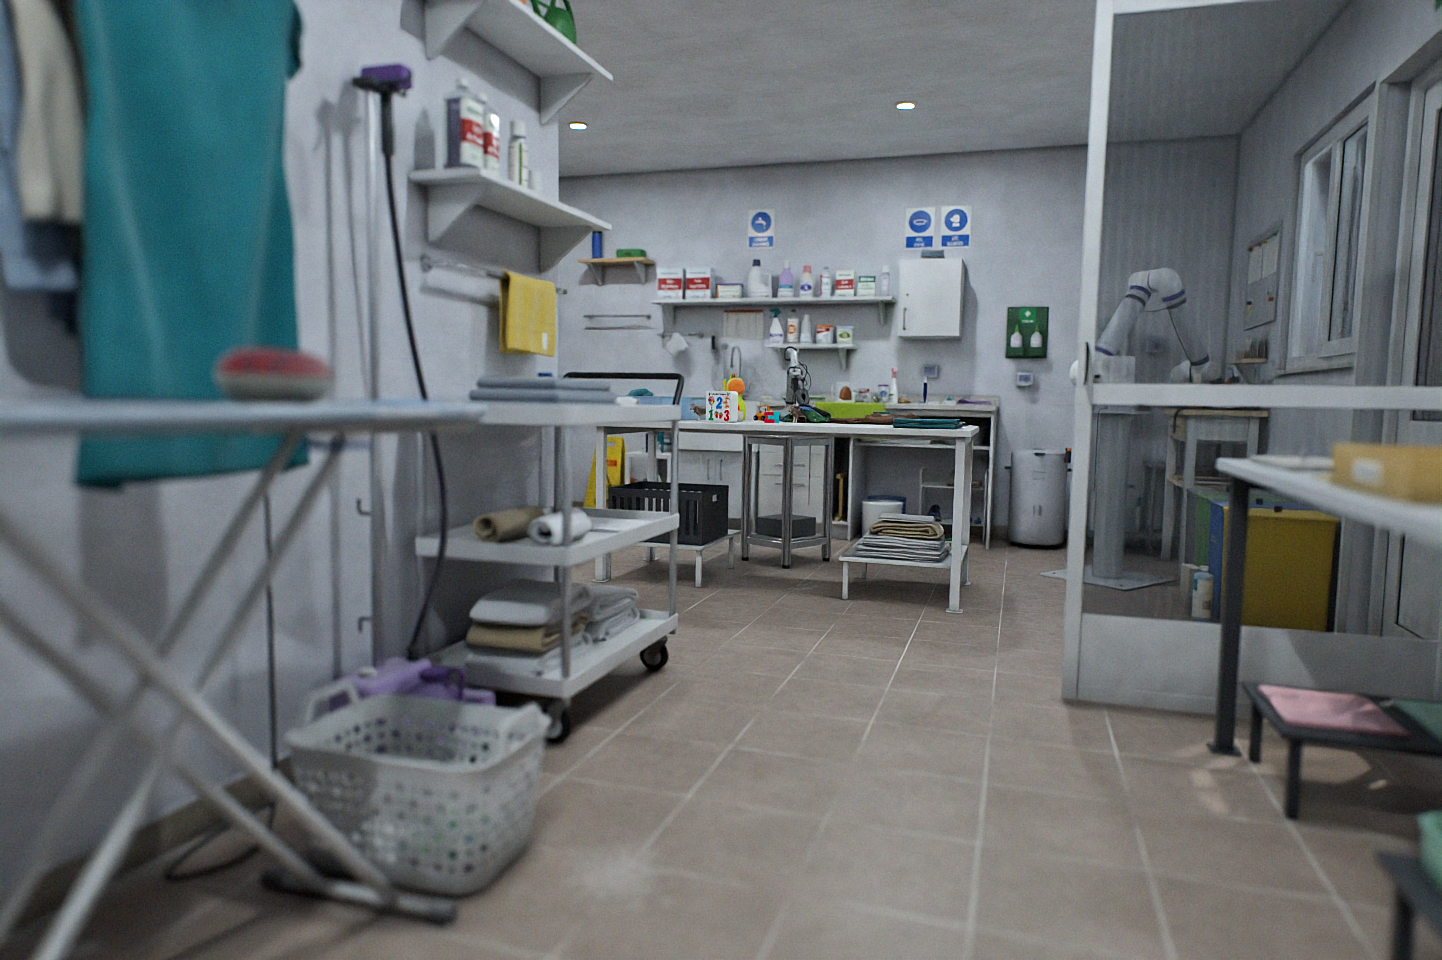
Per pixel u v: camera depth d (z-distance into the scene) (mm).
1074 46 4340
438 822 1839
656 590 4369
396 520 2461
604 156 6465
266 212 1738
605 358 7103
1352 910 1708
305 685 2172
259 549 2022
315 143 2130
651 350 6983
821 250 6535
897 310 6404
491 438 2884
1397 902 1486
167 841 1825
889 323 6427
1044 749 2457
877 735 2532
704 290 6653
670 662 3189
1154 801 2151
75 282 1504
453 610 2729
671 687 2917
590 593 2742
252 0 1680
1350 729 2074
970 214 6210
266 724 2064
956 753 2415
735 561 5183
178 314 1580
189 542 1852
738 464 6219
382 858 1709
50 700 1603
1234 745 2501
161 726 1811
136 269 1482
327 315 2188
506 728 1692
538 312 2956
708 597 4235
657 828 1965
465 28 2668
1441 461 1333
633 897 1695
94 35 1405
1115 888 1762
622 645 2803
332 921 1605
